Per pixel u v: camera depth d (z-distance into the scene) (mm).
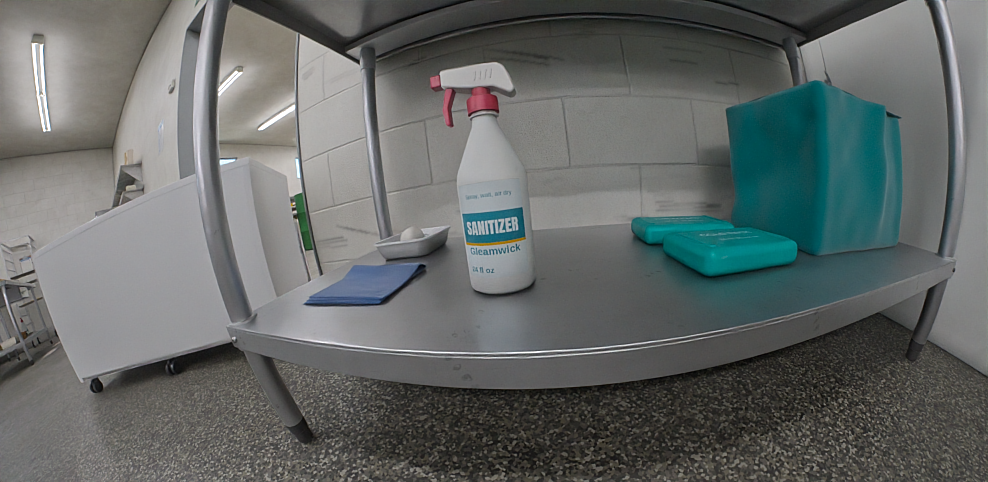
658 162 640
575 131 656
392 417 418
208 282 500
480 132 259
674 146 617
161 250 389
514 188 262
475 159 257
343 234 854
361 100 707
